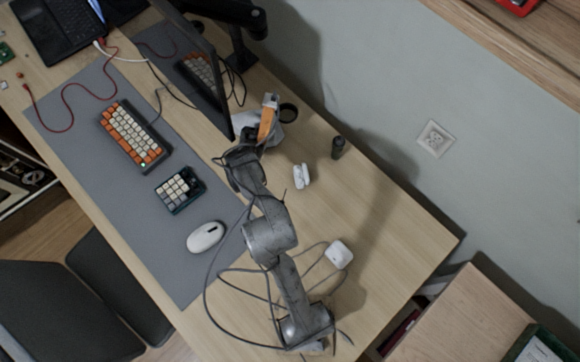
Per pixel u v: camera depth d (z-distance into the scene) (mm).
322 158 1086
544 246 836
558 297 938
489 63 609
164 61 857
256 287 966
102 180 1072
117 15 909
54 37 1239
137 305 1214
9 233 1779
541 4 466
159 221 1027
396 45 748
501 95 635
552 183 686
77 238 1764
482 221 961
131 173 1077
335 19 842
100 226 1028
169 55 790
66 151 1105
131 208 1041
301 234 1011
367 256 988
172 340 1604
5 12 1294
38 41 1234
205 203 1043
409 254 987
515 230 877
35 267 1087
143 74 1197
